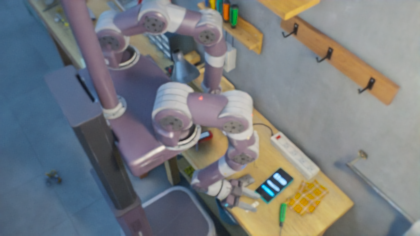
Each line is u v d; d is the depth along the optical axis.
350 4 0.968
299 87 1.334
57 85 0.984
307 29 1.120
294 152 1.506
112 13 1.115
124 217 1.343
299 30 1.152
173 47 1.812
